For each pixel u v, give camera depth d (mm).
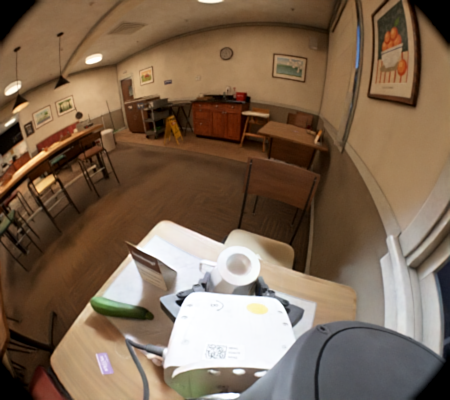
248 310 115
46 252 1024
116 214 1605
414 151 221
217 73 2770
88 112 3410
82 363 140
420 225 174
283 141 1023
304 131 1712
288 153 1077
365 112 589
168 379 53
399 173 309
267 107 2850
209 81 2961
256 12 1288
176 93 3465
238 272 190
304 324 294
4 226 459
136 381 162
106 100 3831
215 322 96
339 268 609
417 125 185
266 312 112
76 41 843
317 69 1895
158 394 148
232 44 2203
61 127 2707
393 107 307
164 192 1929
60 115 2497
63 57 1039
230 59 2455
